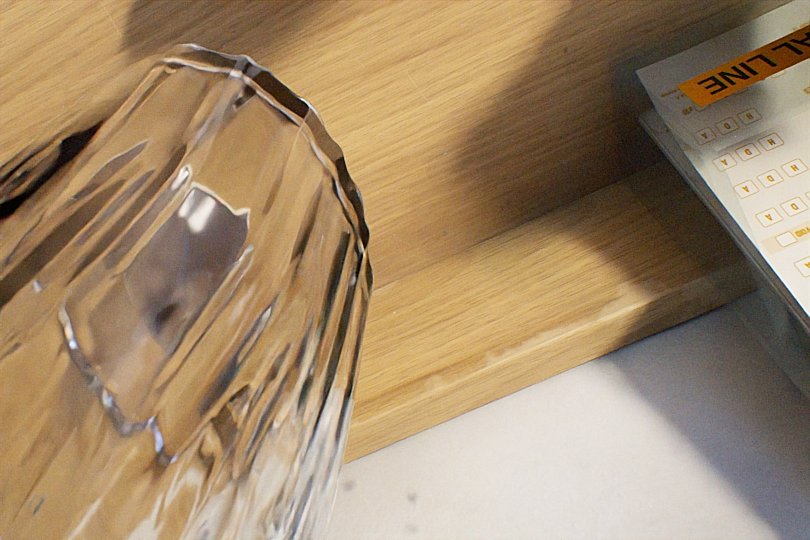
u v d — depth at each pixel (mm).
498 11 339
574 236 360
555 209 380
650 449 292
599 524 280
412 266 388
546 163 369
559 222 371
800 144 304
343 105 352
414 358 347
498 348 331
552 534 284
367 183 368
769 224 288
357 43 341
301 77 345
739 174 306
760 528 257
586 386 323
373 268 387
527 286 350
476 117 358
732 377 299
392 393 338
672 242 333
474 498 308
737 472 273
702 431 288
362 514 324
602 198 370
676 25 346
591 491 290
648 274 326
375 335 368
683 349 316
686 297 317
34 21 329
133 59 338
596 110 360
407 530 310
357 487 334
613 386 318
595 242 352
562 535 282
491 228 382
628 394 312
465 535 298
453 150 364
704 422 291
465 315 353
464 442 328
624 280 329
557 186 375
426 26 340
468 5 337
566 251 355
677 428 293
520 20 341
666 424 296
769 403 286
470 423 334
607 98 358
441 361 339
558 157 368
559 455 306
